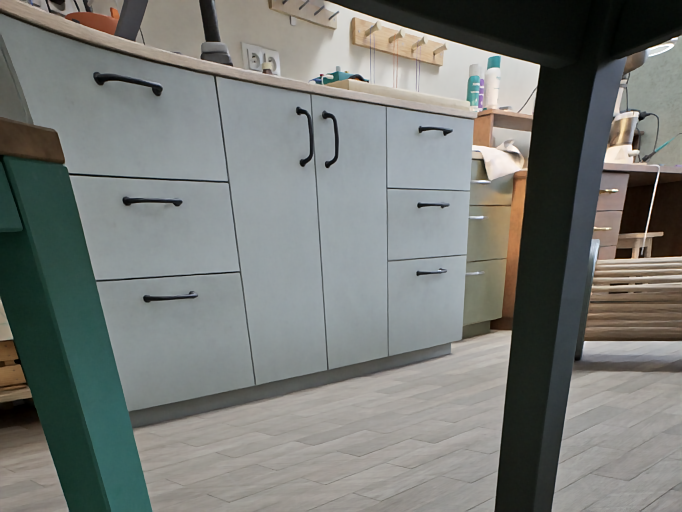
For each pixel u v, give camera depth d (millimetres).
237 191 1605
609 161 2883
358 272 1988
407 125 1937
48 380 370
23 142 315
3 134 307
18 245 331
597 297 2050
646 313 2031
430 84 2740
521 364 806
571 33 622
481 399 1793
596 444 1360
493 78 2829
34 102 1254
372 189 1920
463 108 2100
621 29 633
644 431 1432
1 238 333
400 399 1842
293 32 2229
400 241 2077
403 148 1956
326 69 2359
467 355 2484
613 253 2993
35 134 320
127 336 1521
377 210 1961
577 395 1780
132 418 1644
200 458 1387
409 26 505
